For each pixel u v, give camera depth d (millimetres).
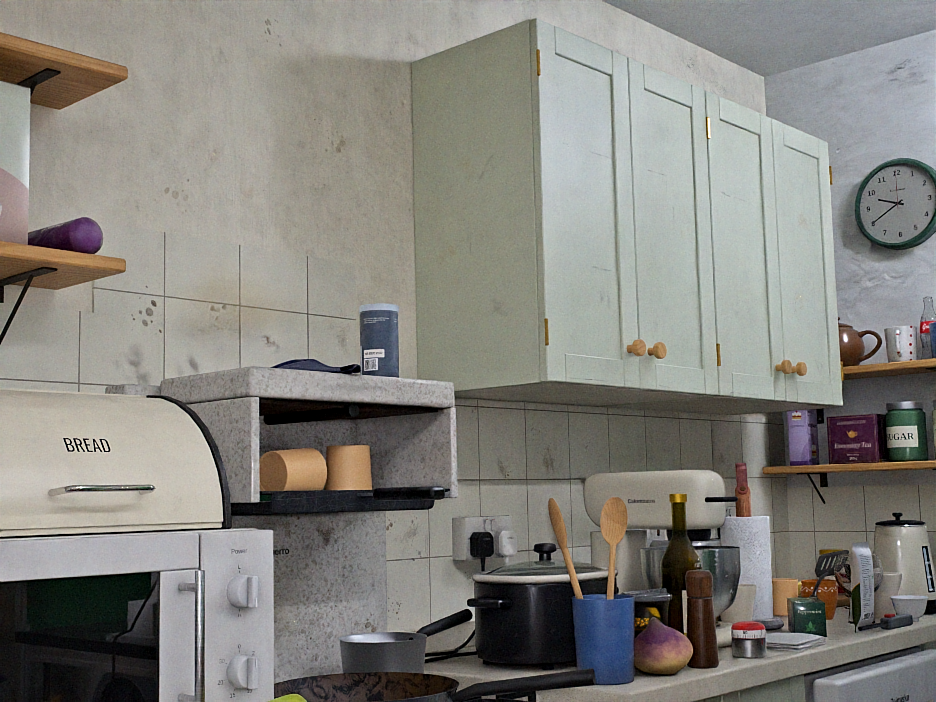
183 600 1444
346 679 1792
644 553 2440
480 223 2372
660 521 2449
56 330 1884
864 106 3451
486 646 2159
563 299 2301
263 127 2234
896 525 2973
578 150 2381
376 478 2161
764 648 2220
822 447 3468
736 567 2406
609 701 1883
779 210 2953
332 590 2132
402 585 2372
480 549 2454
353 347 2336
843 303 3454
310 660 2082
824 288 3104
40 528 1366
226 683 1478
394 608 2350
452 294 2411
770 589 2674
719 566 2374
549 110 2313
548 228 2276
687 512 2411
